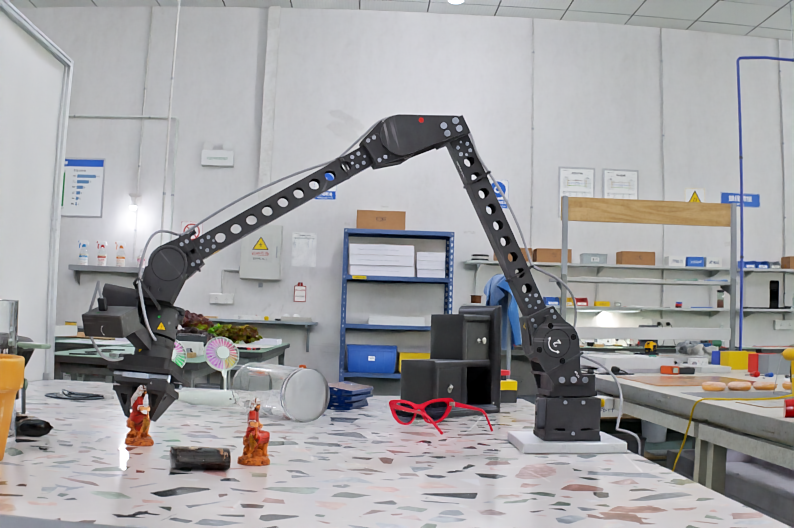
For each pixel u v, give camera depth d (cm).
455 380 198.6
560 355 146.1
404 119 145.5
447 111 845.7
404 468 124.5
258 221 143.3
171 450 115.0
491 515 94.2
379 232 793.8
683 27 854.9
